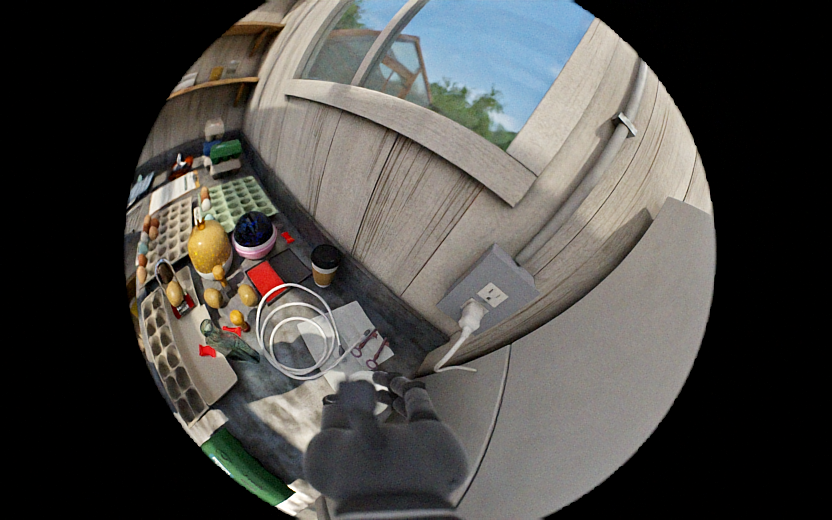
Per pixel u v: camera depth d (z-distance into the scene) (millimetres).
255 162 479
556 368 141
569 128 119
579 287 197
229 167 381
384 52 176
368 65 186
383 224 315
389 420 350
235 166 406
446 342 348
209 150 283
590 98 82
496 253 209
